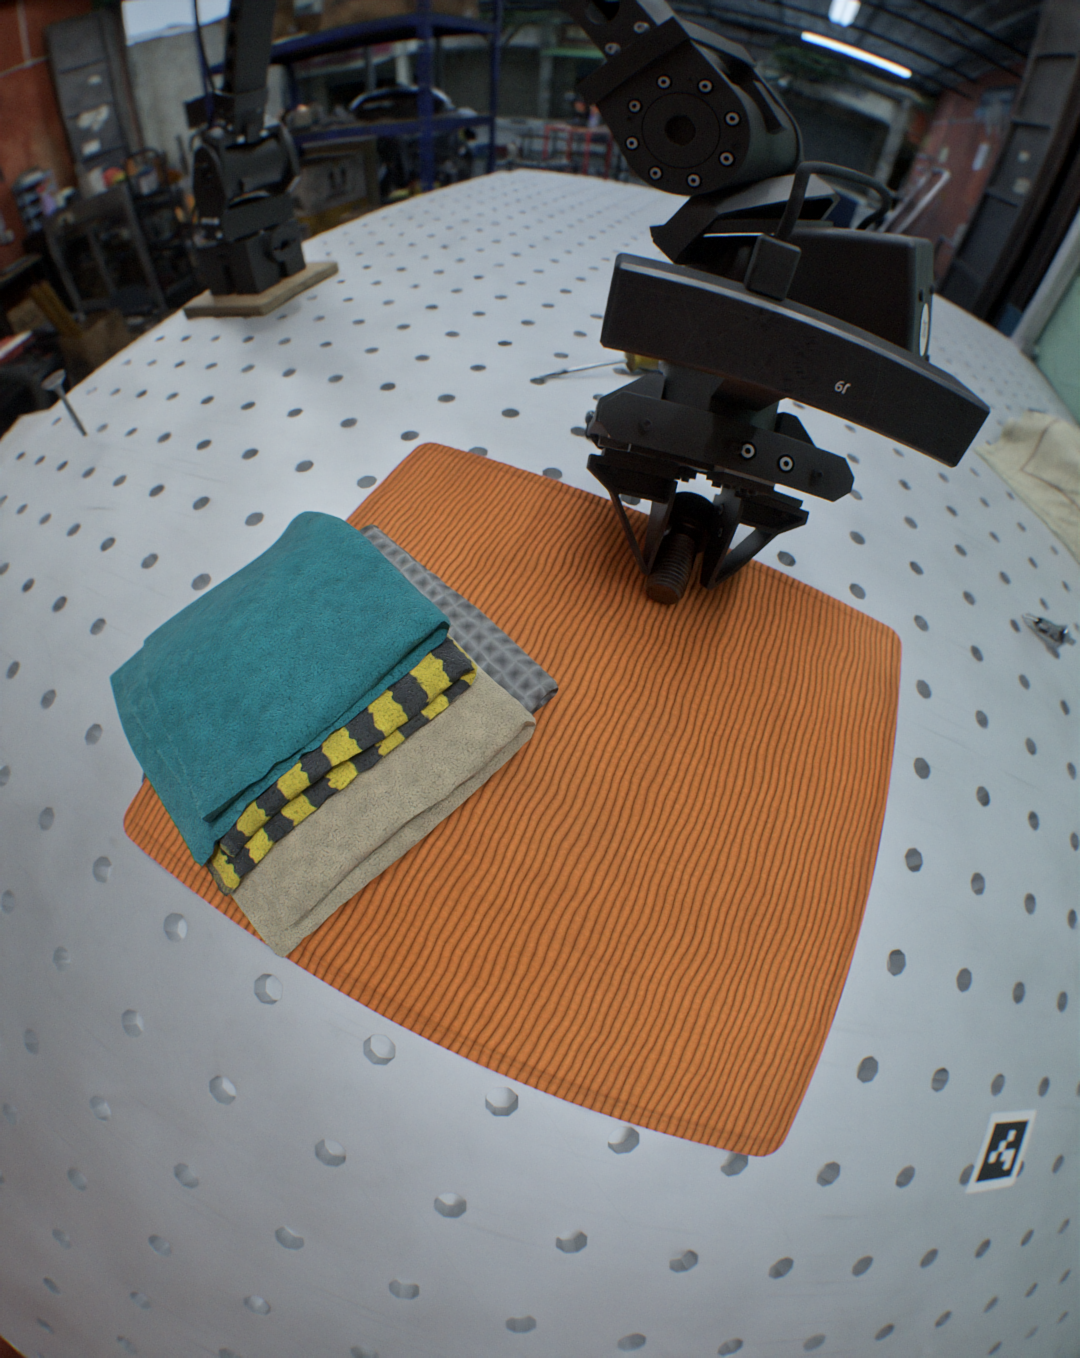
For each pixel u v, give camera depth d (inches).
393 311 15.99
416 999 6.77
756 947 7.27
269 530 10.69
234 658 7.54
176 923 7.32
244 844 6.91
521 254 19.64
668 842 8.01
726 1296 4.44
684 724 8.94
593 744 8.70
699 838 8.05
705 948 7.27
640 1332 4.15
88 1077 5.49
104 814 7.65
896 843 8.17
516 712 7.84
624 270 4.15
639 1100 6.19
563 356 14.82
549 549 10.55
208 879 7.29
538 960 7.13
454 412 12.82
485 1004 6.80
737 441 7.20
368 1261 4.74
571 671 9.30
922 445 4.86
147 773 7.31
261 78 7.80
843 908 7.54
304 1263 4.57
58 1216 3.84
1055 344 23.34
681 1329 4.13
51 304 50.71
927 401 4.40
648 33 3.31
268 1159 5.43
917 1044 6.45
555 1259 4.96
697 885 7.71
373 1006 6.68
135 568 10.14
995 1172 4.85
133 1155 4.99
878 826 8.21
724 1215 5.28
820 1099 6.15
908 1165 5.34
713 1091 6.24
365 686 7.45
